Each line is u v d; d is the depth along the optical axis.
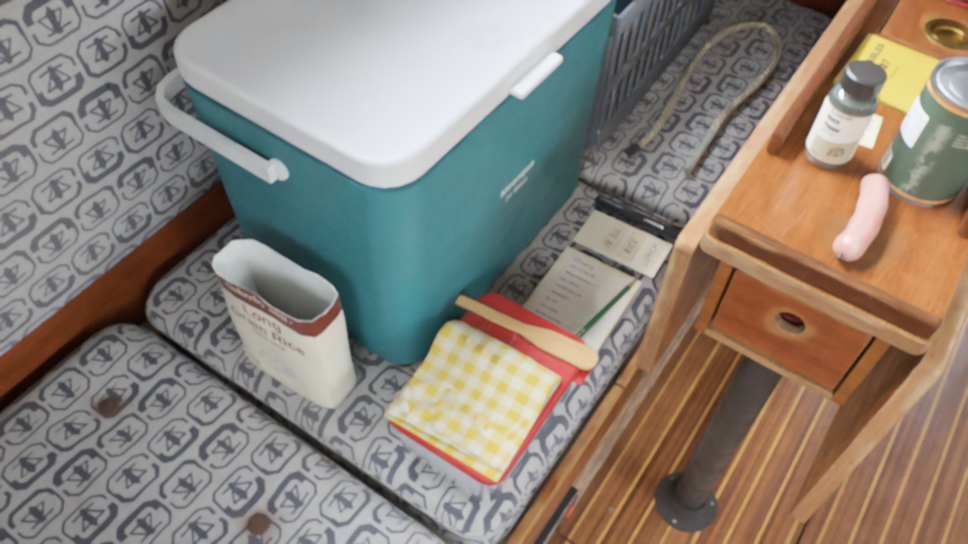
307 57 0.728
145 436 0.869
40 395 0.896
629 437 1.350
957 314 0.680
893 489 1.305
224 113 0.739
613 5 0.856
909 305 0.632
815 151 0.744
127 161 0.859
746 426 1.028
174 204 0.951
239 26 0.753
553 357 0.833
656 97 1.232
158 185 0.913
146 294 1.039
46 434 0.866
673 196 1.106
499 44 0.746
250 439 0.872
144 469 0.845
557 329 0.854
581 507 1.274
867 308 0.650
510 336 0.847
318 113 0.683
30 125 0.753
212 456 0.858
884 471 1.324
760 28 1.321
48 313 0.871
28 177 0.771
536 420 0.788
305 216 0.784
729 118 1.206
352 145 0.660
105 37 0.784
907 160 0.708
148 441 0.865
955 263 0.688
